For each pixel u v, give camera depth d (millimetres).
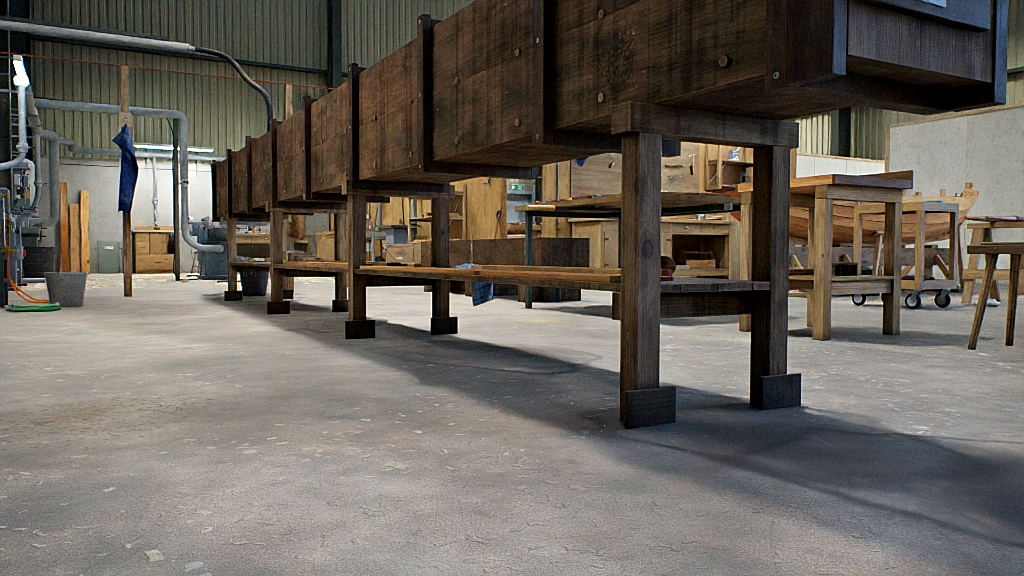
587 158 10051
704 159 11080
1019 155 10416
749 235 4113
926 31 1476
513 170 3158
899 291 3994
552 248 6518
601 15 1996
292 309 5712
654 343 1869
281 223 5283
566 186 9927
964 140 11056
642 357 1852
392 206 14801
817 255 3729
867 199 3834
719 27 1641
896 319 3989
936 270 11448
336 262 4576
